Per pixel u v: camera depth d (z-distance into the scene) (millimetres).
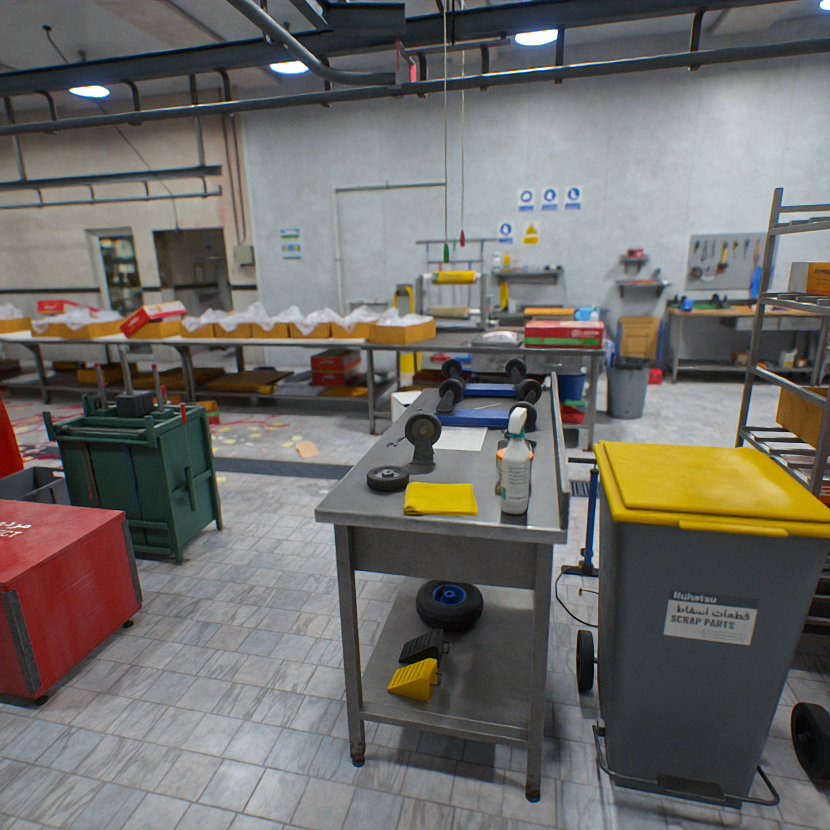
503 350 4303
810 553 1218
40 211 8871
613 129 6571
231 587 2621
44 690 1905
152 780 1636
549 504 1390
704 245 6677
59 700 1953
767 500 1286
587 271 7086
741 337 6879
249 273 8314
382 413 4840
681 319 6383
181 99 7808
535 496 1440
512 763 1661
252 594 2560
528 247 7174
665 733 1472
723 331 6909
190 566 2817
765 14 5582
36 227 8974
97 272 9077
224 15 5467
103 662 2138
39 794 1602
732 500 1291
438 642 1758
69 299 9219
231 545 3021
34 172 8696
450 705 1612
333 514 1390
